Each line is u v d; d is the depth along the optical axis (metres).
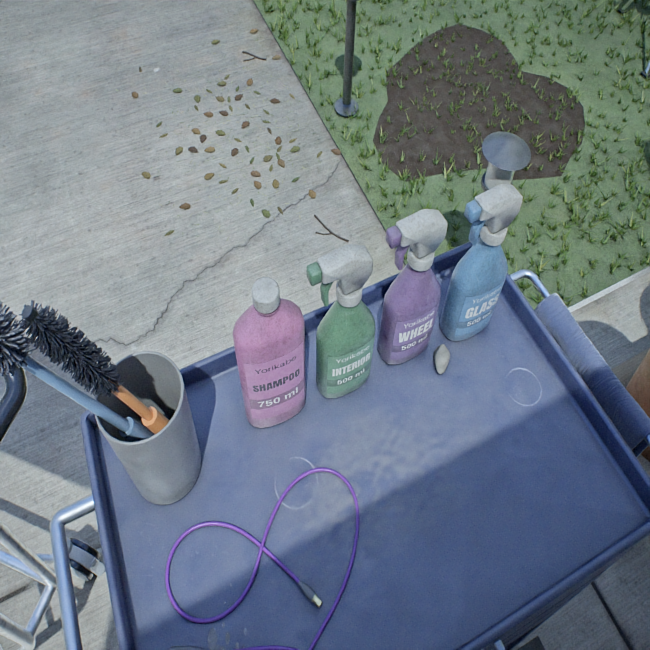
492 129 2.599
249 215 2.301
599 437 0.842
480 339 0.932
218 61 2.840
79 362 0.566
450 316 0.893
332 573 0.739
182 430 0.693
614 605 1.561
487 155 1.632
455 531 0.770
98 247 2.197
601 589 1.582
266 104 2.672
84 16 3.034
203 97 2.689
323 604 0.720
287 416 0.838
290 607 0.718
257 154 2.492
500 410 0.866
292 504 0.785
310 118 2.625
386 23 3.039
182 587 0.728
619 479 0.813
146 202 2.327
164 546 0.753
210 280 2.124
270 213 2.309
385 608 0.719
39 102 2.650
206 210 2.310
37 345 0.530
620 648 1.506
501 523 0.777
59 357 0.545
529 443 0.839
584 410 0.860
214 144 2.519
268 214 2.302
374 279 2.141
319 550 0.754
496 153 1.621
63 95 2.680
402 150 2.522
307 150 2.512
